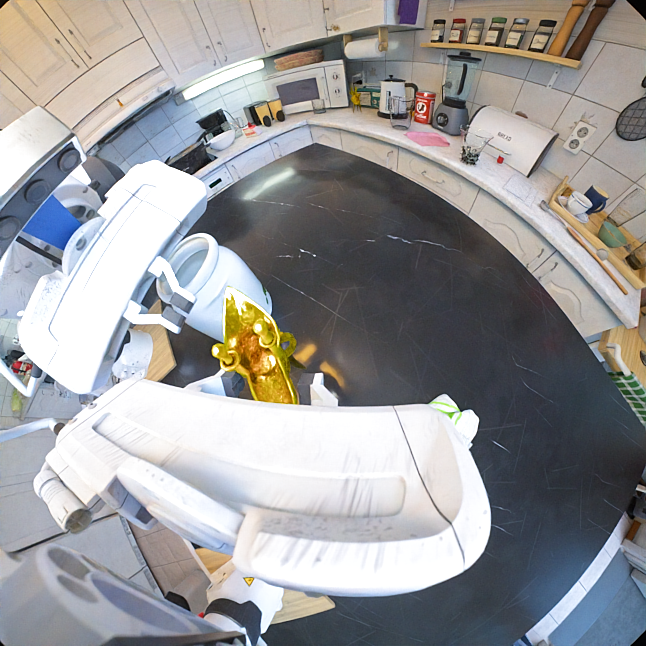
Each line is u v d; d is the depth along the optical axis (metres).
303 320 0.465
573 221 0.296
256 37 0.418
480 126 0.430
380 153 0.734
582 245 0.278
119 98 0.338
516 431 0.278
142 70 0.314
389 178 0.603
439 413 0.073
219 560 0.265
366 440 0.067
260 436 0.070
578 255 0.279
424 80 0.530
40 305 0.059
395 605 0.176
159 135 0.743
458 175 0.515
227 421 0.076
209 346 0.490
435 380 0.367
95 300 0.089
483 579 0.157
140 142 0.693
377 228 0.522
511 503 0.217
